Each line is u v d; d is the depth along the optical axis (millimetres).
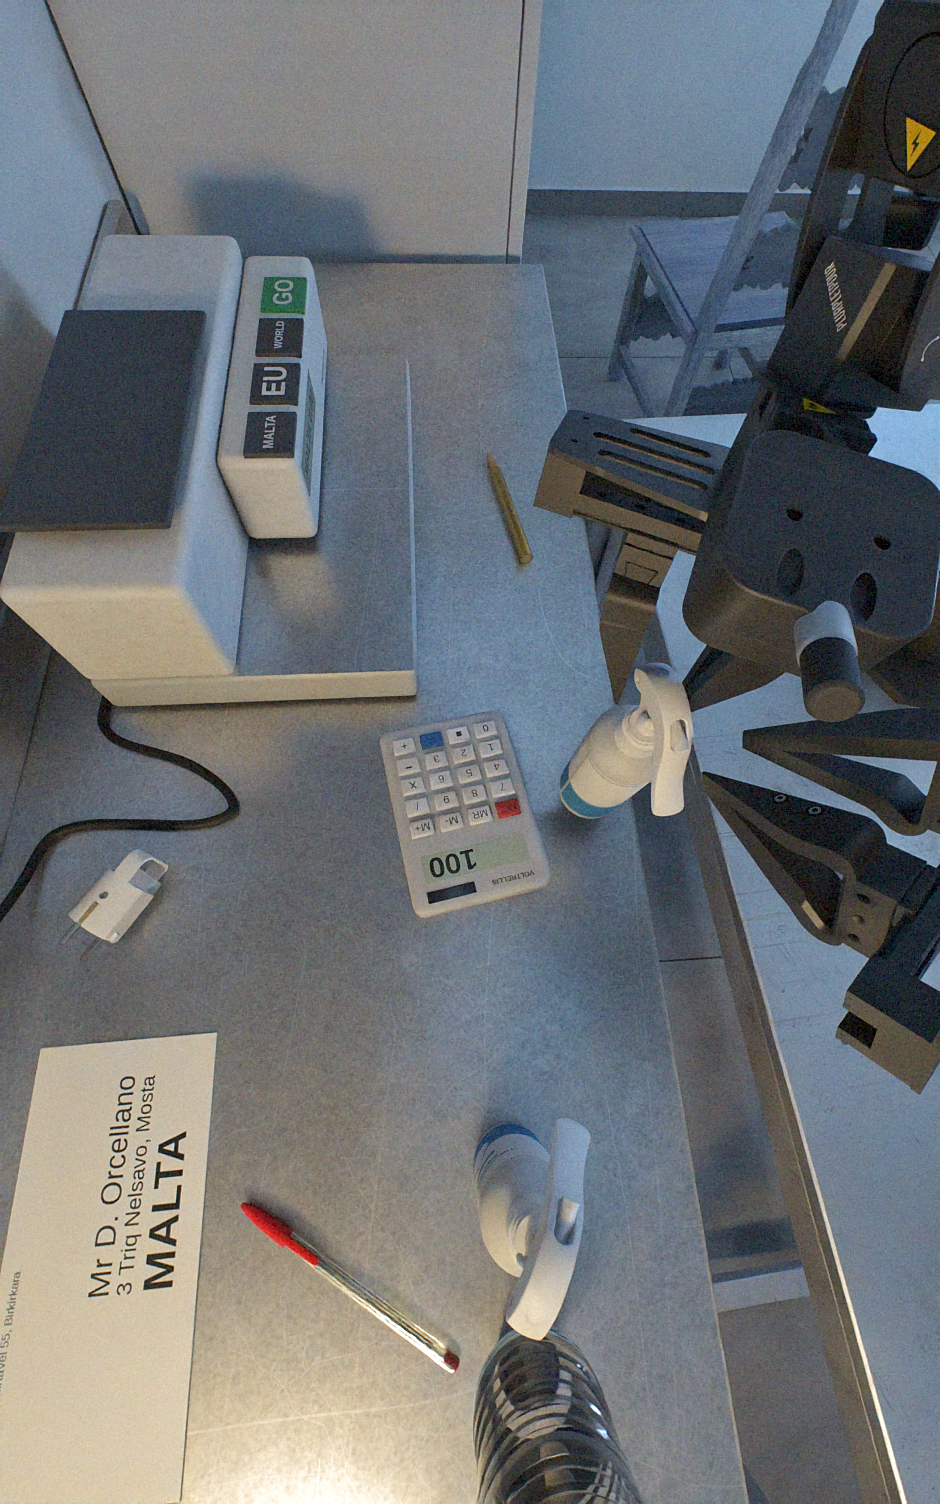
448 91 658
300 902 450
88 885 449
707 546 153
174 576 379
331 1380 348
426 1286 366
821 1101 379
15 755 472
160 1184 379
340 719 510
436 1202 383
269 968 432
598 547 716
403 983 432
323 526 531
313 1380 348
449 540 589
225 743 497
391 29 614
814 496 142
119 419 410
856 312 173
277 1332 355
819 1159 366
